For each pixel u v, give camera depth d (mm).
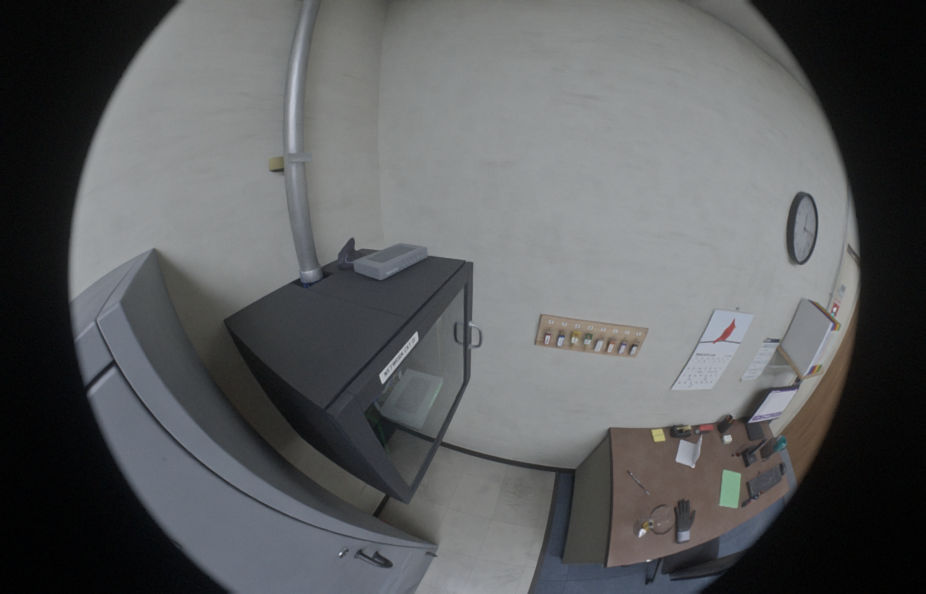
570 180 602
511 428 1128
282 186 441
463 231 779
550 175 617
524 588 418
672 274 576
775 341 385
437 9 458
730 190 385
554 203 645
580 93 483
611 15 306
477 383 1051
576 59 436
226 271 332
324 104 476
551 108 533
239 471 61
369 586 131
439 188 746
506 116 586
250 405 370
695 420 705
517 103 558
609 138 510
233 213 329
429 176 740
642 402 787
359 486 781
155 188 131
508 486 1165
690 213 486
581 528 613
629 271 634
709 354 581
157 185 134
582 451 1047
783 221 270
